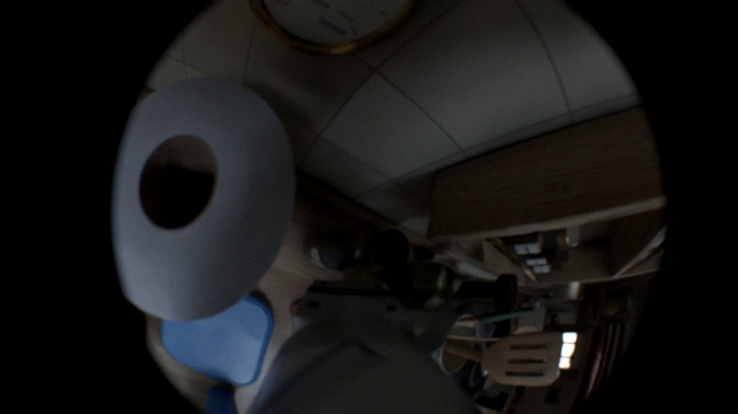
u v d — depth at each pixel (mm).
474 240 187
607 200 61
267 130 80
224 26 61
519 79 83
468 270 523
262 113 79
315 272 302
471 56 82
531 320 850
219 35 68
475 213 138
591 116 75
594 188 70
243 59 97
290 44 77
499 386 1191
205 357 132
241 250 67
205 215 58
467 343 314
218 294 55
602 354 1463
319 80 121
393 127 156
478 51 78
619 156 56
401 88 118
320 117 159
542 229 98
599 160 69
